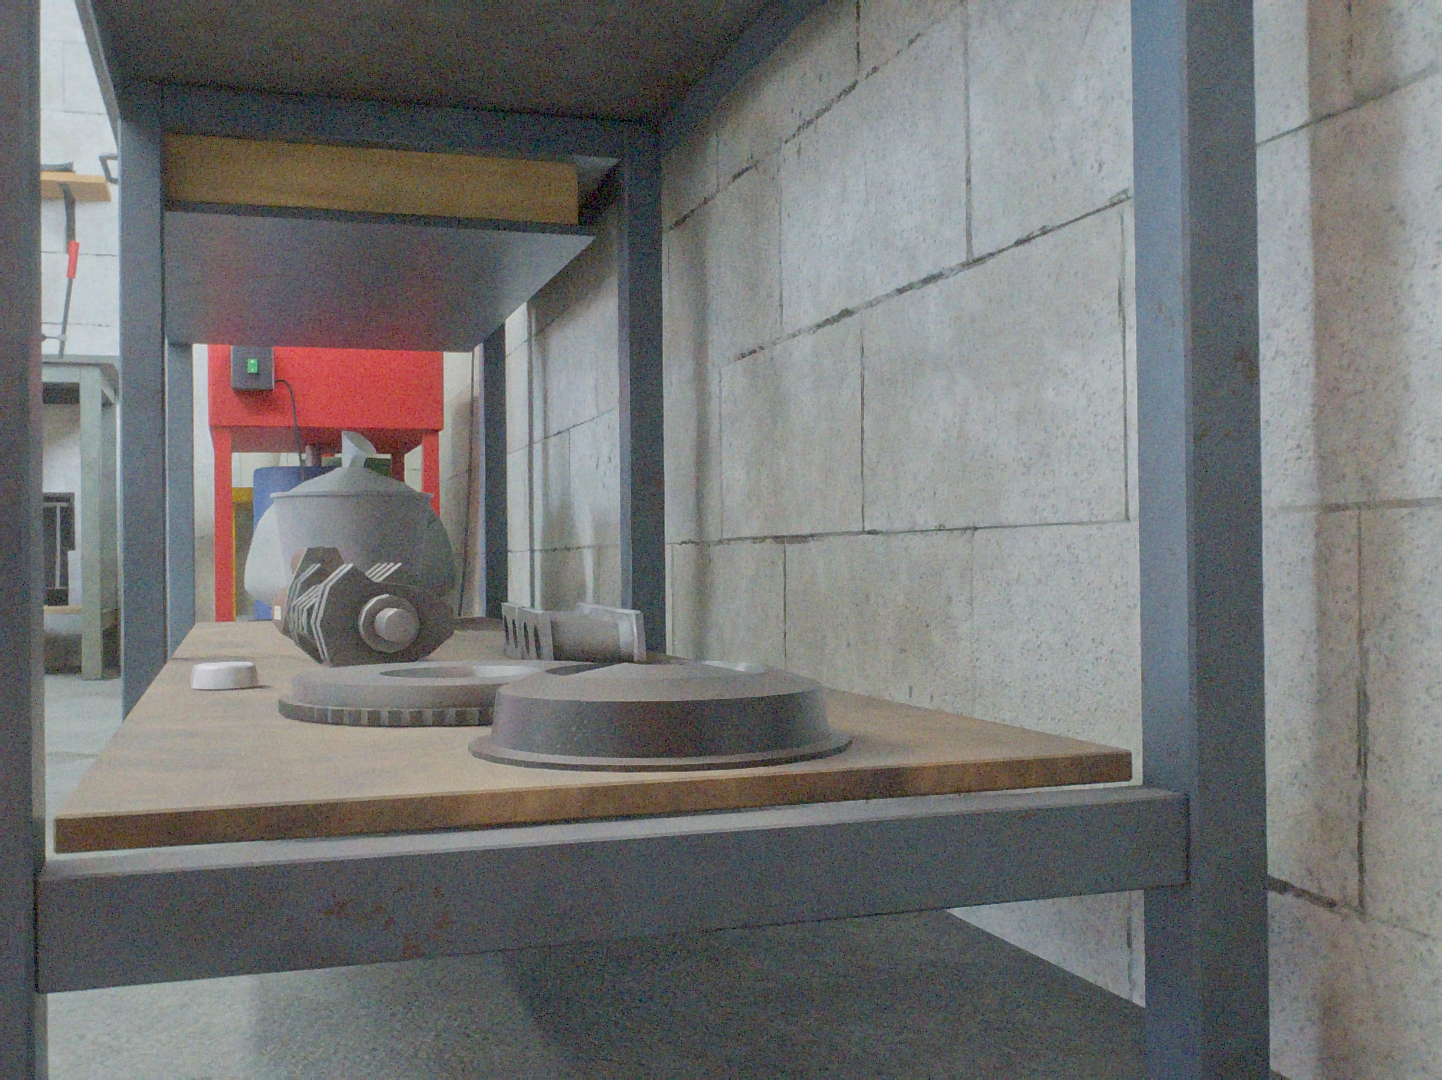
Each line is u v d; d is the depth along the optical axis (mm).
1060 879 765
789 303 1639
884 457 1401
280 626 2062
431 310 2519
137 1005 1034
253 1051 934
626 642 1435
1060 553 1101
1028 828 760
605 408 2462
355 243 1984
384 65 1699
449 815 712
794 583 1631
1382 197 789
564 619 1442
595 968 1117
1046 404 1119
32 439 620
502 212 1935
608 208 2197
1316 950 841
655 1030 968
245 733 970
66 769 2249
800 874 719
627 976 1095
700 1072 887
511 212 1938
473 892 669
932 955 1143
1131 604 1014
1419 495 766
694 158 1972
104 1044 950
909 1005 1016
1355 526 809
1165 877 786
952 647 1271
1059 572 1103
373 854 656
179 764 821
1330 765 829
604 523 2475
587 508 2595
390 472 4277
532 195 1948
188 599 2861
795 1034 957
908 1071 885
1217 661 792
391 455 4089
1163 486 809
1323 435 833
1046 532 1120
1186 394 790
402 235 1940
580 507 2647
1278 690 871
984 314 1210
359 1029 977
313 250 2025
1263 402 882
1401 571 778
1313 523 841
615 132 1923
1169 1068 808
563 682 828
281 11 1528
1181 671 795
